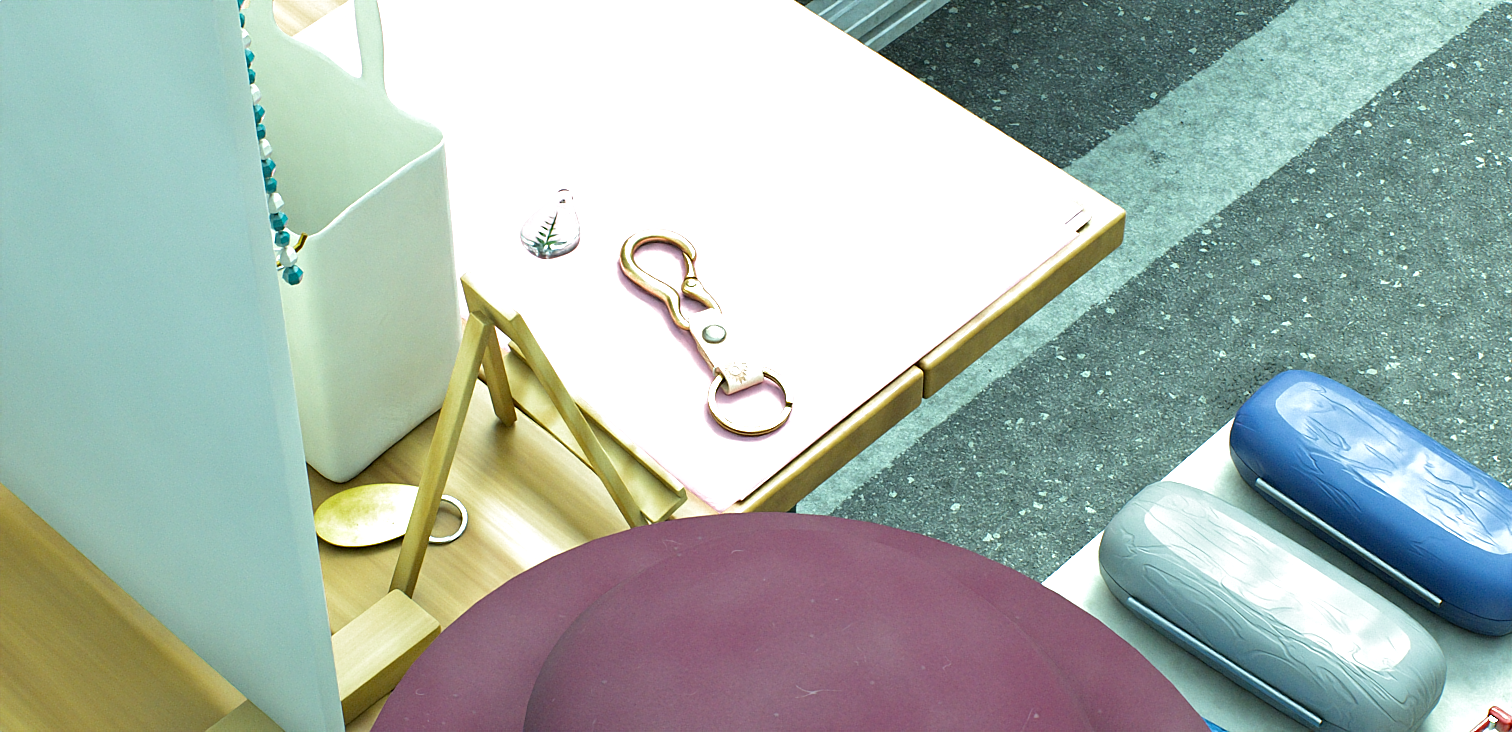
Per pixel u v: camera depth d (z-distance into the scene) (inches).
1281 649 53.55
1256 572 54.46
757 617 40.88
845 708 39.87
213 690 55.00
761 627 40.75
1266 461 56.79
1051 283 62.09
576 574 46.10
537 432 59.00
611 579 46.10
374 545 57.18
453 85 65.22
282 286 55.01
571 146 64.00
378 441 58.16
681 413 59.14
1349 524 55.91
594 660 40.60
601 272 61.61
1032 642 41.71
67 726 54.49
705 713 39.84
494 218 62.61
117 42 43.79
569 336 60.47
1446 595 55.08
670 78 65.36
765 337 60.45
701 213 62.70
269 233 44.38
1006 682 40.32
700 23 66.51
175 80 43.11
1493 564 54.66
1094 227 62.62
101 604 56.28
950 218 62.61
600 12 66.74
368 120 56.73
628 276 61.30
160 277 47.06
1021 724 39.89
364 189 58.24
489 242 62.16
